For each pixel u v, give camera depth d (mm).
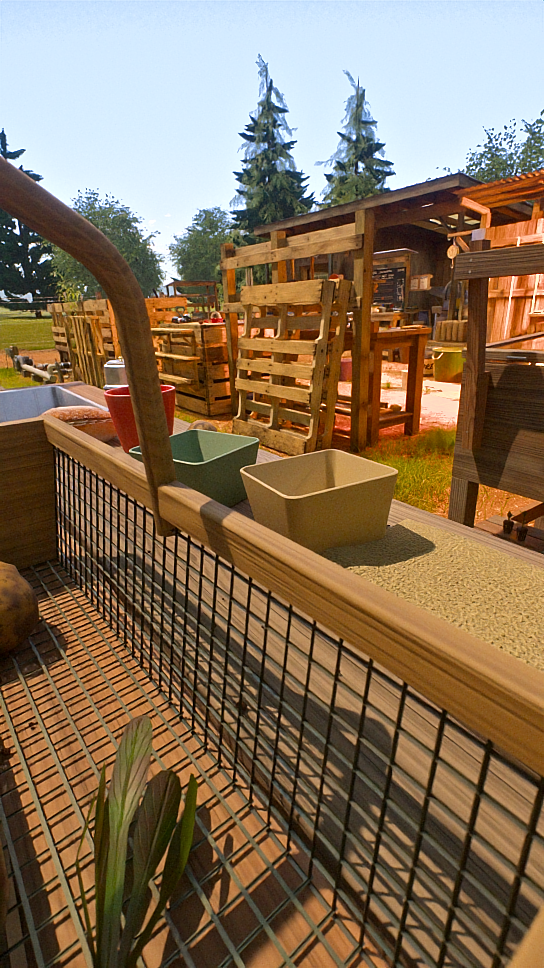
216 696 279
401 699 143
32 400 1450
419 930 174
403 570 384
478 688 116
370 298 3270
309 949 170
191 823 187
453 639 124
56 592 389
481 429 1581
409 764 235
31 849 205
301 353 3382
